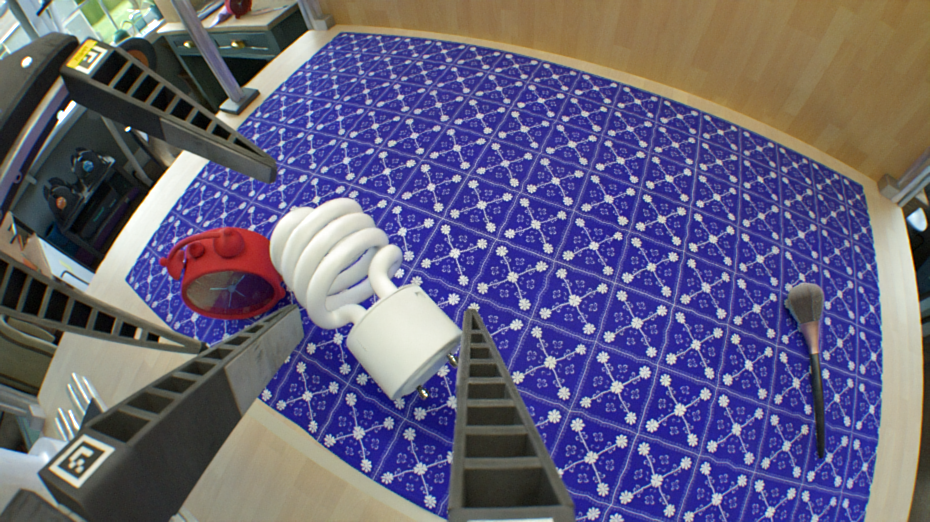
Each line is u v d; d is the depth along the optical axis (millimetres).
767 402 282
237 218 417
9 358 462
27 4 646
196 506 257
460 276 363
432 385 315
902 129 311
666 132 445
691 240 368
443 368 322
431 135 458
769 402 281
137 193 1670
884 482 216
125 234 427
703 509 246
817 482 236
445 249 378
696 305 334
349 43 596
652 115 461
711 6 360
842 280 331
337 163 446
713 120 456
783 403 279
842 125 376
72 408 295
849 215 372
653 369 309
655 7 400
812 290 288
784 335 310
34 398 286
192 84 1892
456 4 523
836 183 398
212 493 265
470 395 108
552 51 536
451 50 553
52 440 181
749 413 280
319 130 481
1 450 114
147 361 331
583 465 276
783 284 336
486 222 391
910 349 278
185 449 79
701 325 324
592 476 271
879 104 313
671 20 405
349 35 612
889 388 263
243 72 1834
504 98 485
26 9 656
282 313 151
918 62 231
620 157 426
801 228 367
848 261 341
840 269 337
